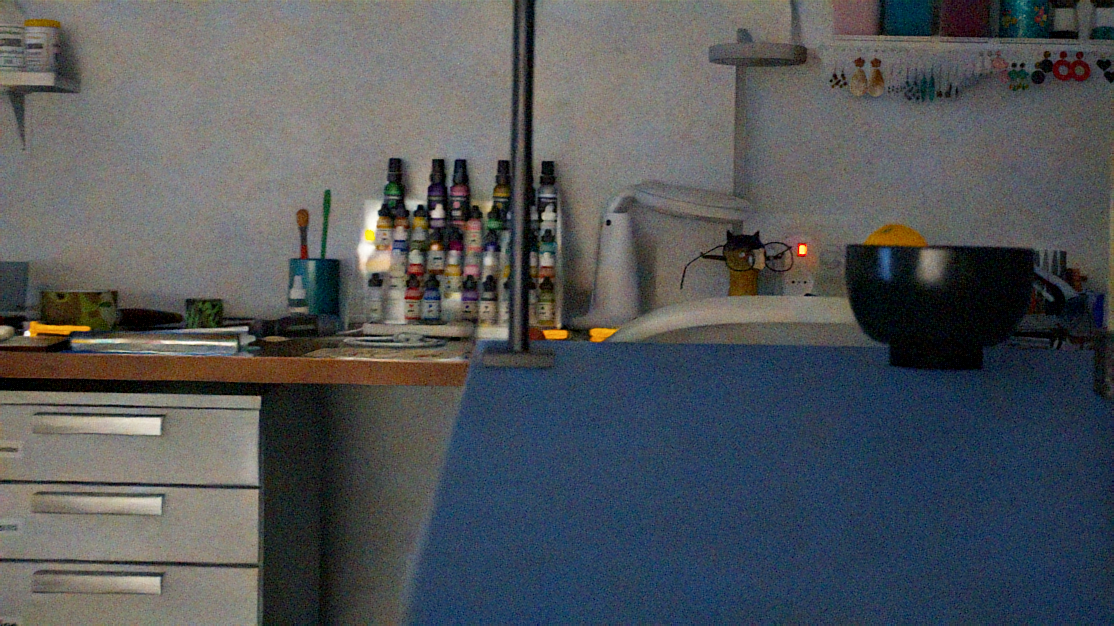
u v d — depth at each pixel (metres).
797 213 2.712
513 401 1.103
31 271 2.730
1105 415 1.087
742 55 2.448
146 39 2.708
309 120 2.712
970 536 0.640
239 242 2.724
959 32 2.610
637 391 1.188
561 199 2.715
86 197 2.723
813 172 2.708
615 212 2.604
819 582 0.550
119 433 2.091
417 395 2.734
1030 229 2.709
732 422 1.006
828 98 2.701
